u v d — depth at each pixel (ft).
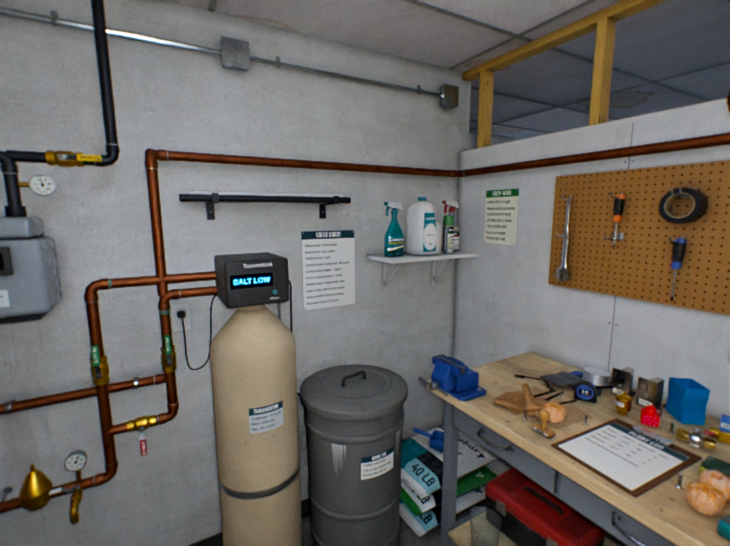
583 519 4.677
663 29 5.331
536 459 3.848
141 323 4.890
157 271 4.575
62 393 4.455
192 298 5.154
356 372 5.590
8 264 3.569
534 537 4.744
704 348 4.155
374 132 6.189
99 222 4.528
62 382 4.558
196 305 5.191
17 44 3.976
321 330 6.192
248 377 4.469
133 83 4.512
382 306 6.729
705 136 3.849
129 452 5.022
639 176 4.501
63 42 4.153
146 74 4.563
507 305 6.446
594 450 3.513
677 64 6.600
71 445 4.689
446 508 5.206
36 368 4.416
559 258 5.471
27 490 4.177
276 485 4.808
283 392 4.731
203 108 4.914
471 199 6.965
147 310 4.905
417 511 5.972
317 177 5.808
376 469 5.096
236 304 4.394
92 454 4.814
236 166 5.208
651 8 4.785
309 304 6.018
